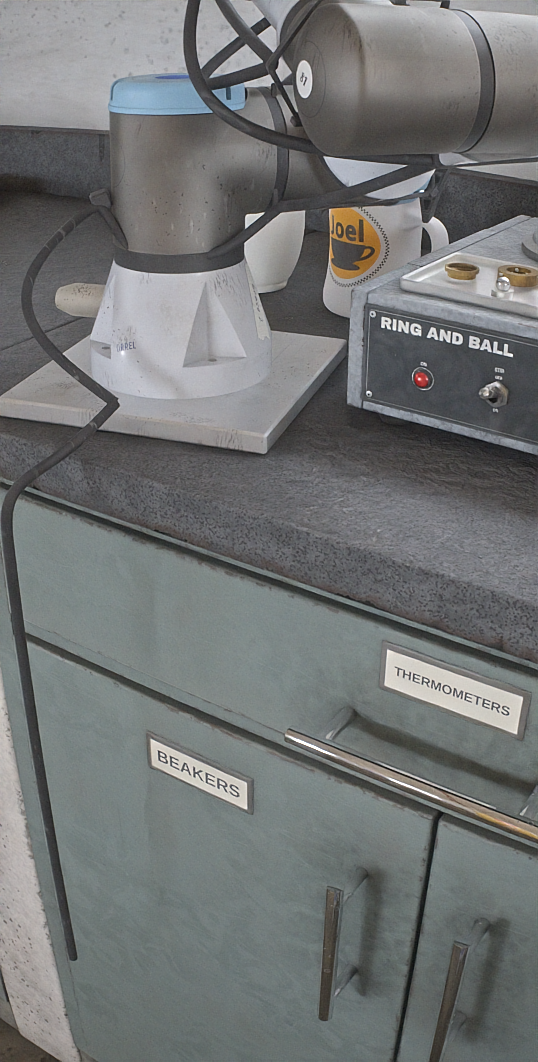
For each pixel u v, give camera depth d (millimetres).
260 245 938
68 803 892
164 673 748
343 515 606
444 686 611
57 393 724
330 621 642
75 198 1369
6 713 898
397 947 733
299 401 723
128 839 863
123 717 796
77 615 776
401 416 693
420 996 743
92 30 1283
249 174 676
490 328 632
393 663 625
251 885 796
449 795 589
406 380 677
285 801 732
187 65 531
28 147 1383
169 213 672
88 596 760
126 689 780
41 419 713
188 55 532
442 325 647
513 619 537
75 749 851
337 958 714
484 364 642
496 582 544
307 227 1202
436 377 664
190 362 709
